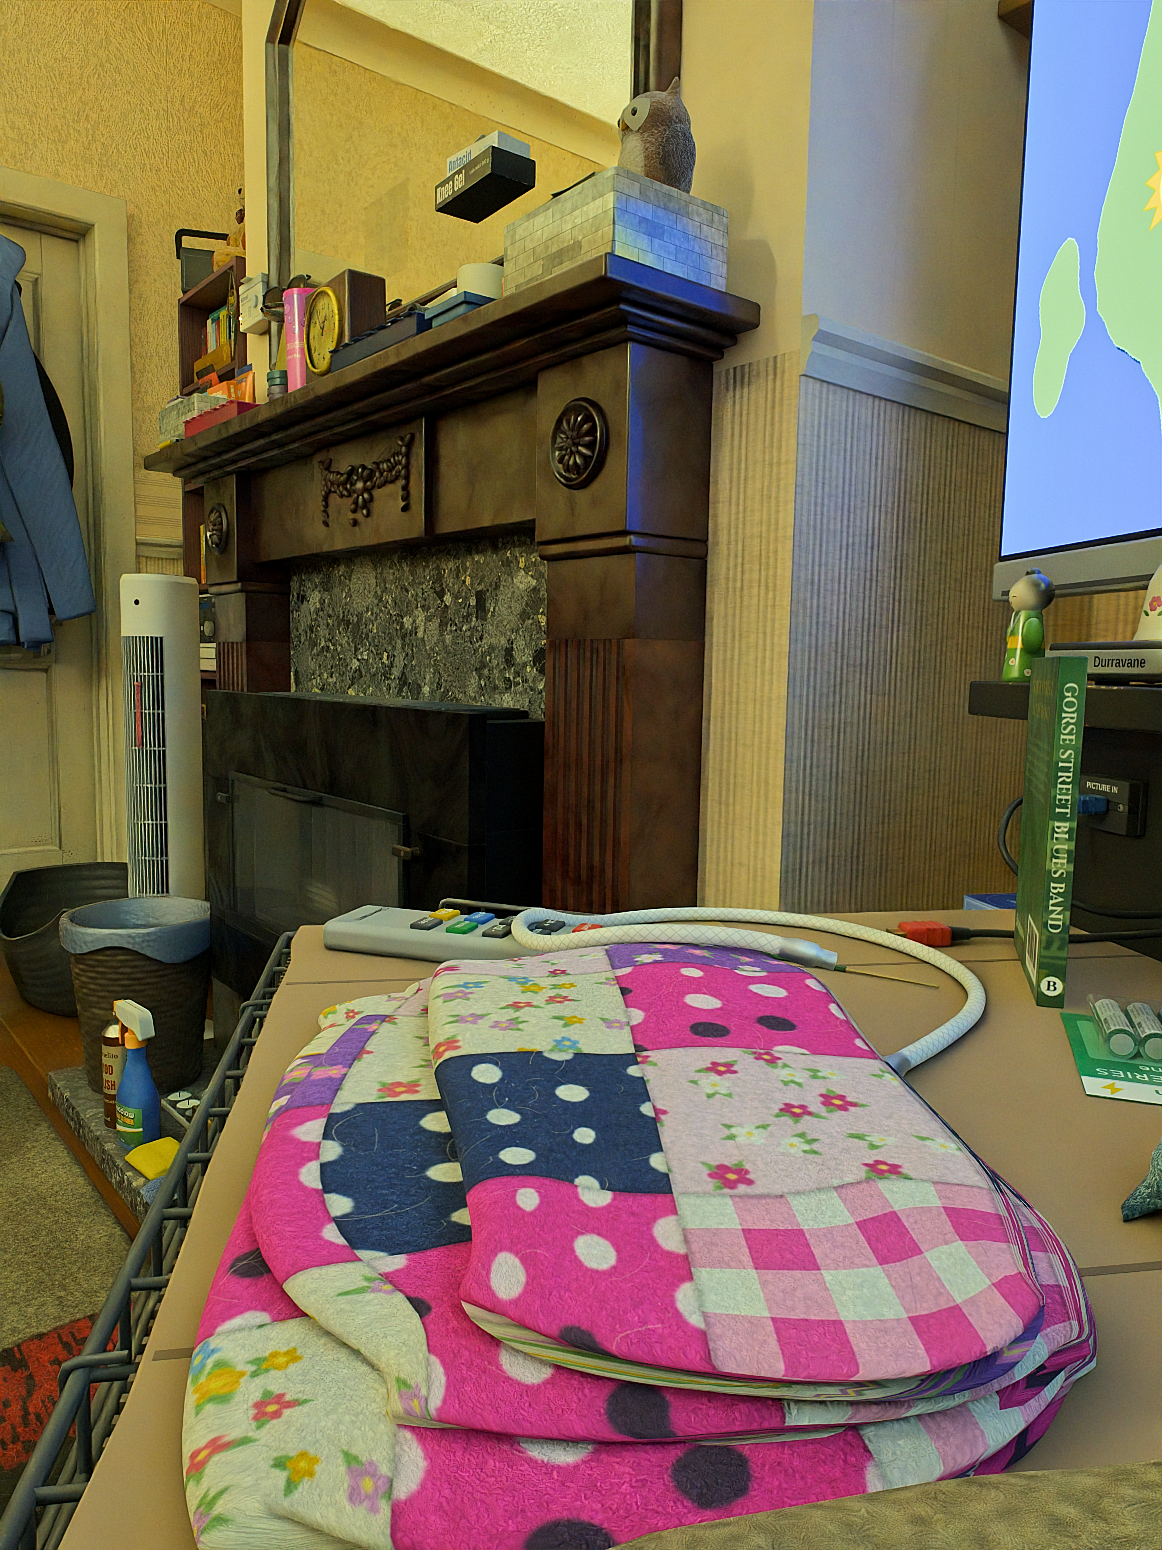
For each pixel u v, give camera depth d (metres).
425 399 1.308
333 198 1.737
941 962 0.632
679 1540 0.145
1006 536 1.016
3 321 2.707
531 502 1.229
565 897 1.204
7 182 2.757
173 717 2.084
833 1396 0.226
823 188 1.029
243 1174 0.370
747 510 1.093
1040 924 0.571
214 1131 0.500
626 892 1.114
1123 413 0.849
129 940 1.775
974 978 0.590
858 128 1.053
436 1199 0.314
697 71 1.115
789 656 1.063
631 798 1.102
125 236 2.947
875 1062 0.388
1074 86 0.912
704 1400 0.231
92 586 3.062
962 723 1.278
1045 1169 0.385
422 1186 0.320
